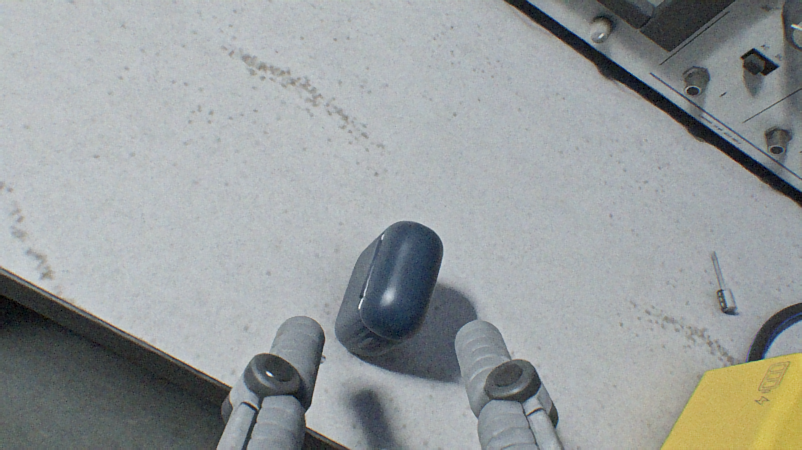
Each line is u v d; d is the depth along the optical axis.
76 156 0.252
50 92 0.257
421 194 0.309
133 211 0.253
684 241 0.368
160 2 0.291
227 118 0.283
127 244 0.247
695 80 0.357
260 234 0.270
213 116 0.281
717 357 0.346
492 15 0.373
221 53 0.294
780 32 0.327
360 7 0.336
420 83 0.334
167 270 0.250
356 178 0.298
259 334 0.255
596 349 0.316
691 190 0.386
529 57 0.373
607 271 0.337
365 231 0.290
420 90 0.332
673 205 0.375
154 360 0.249
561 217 0.338
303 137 0.295
